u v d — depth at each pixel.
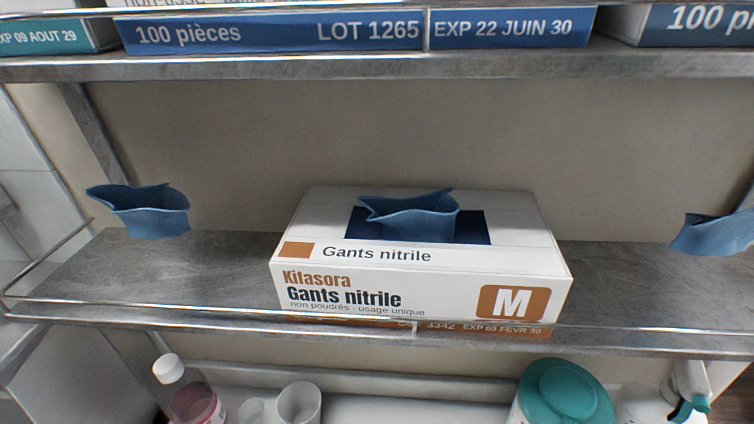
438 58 0.172
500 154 0.359
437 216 0.285
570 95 0.320
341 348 0.578
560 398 0.440
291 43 0.182
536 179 0.372
